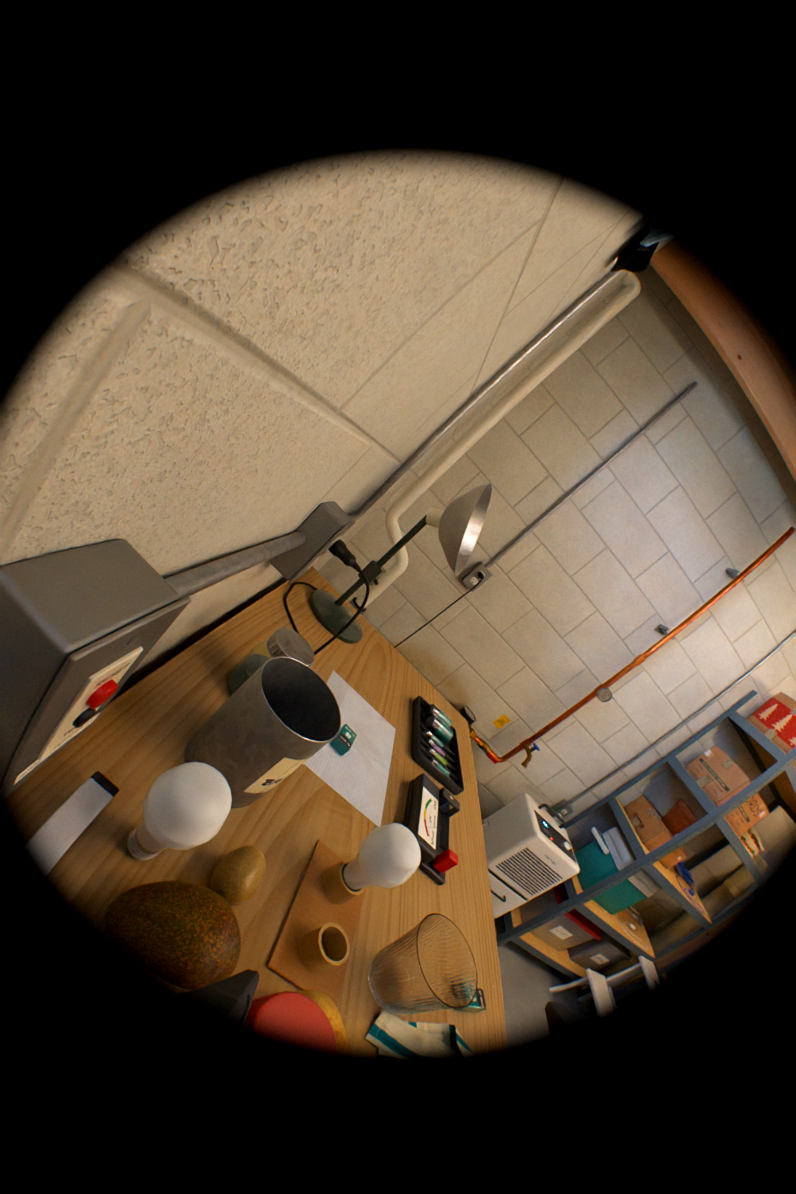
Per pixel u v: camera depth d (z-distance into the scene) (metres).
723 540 1.630
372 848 0.367
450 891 0.544
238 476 0.234
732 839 1.547
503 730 1.964
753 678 1.807
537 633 1.807
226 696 0.484
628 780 2.014
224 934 0.225
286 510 0.402
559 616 1.778
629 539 1.660
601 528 1.655
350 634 0.857
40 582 0.123
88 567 0.146
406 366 0.314
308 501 0.449
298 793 0.465
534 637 1.814
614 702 1.885
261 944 0.304
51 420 0.091
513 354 0.792
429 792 0.627
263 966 0.290
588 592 1.738
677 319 1.389
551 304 0.594
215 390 0.145
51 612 0.120
